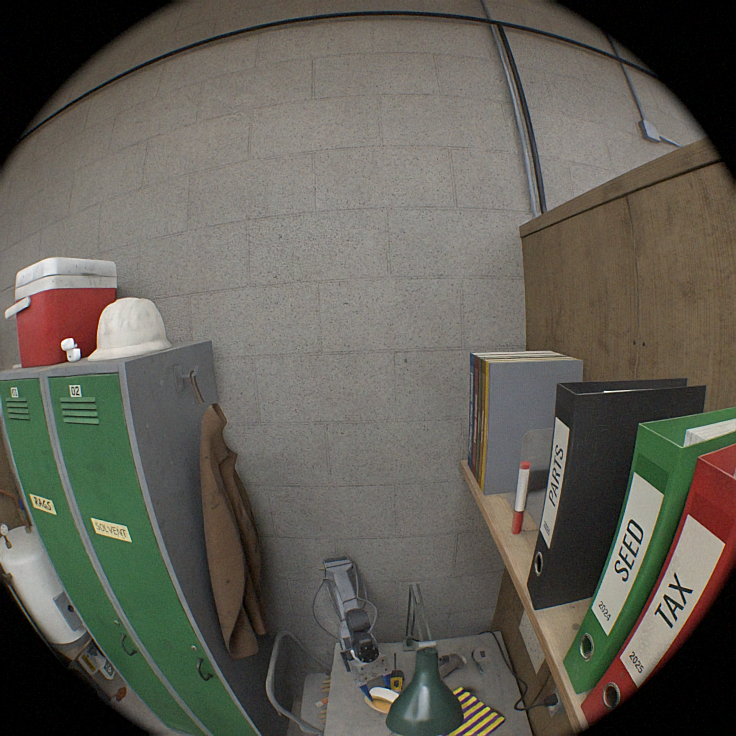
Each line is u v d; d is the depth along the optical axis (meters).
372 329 1.085
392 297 1.068
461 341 1.083
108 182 1.018
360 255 1.051
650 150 0.920
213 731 0.912
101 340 0.752
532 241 0.939
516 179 0.989
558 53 0.870
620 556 0.239
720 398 0.307
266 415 1.139
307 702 1.048
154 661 0.817
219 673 0.795
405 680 0.929
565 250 0.752
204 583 0.857
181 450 0.857
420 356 1.093
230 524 0.856
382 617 1.270
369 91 0.954
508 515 0.654
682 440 0.238
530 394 0.706
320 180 1.015
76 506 0.709
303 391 1.123
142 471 0.676
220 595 0.836
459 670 0.944
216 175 1.017
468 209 1.017
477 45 0.893
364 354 1.099
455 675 0.923
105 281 0.915
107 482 0.688
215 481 0.839
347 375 1.110
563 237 0.751
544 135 0.953
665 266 0.410
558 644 0.319
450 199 1.012
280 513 1.196
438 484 1.159
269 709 1.047
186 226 1.047
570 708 0.218
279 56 0.929
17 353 1.146
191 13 0.865
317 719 0.956
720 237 0.271
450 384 1.104
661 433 0.239
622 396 0.338
